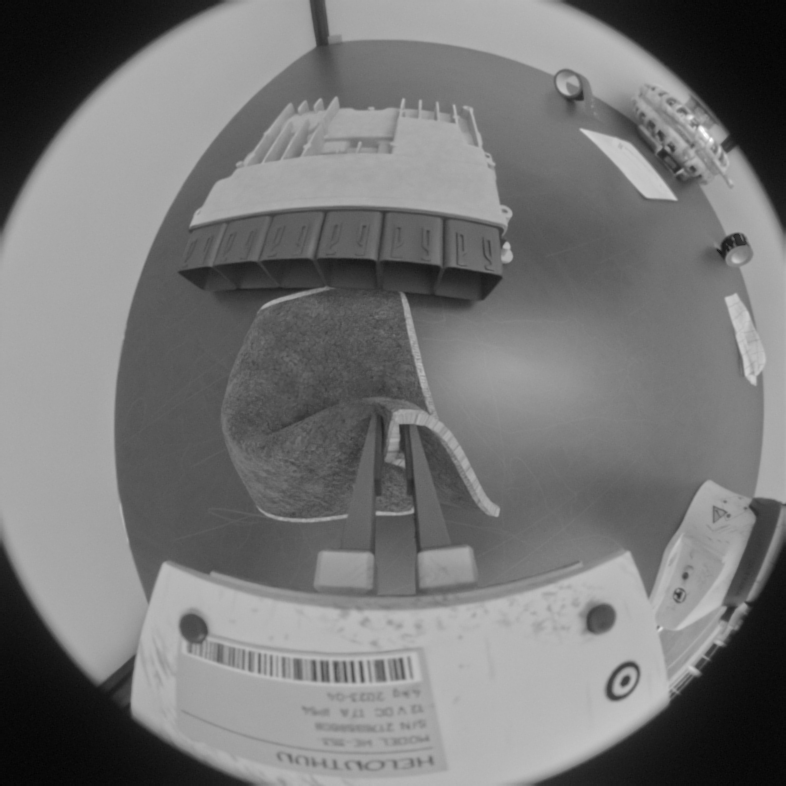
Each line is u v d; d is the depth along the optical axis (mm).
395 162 119
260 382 130
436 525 62
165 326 149
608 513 143
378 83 183
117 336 140
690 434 150
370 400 104
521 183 166
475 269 113
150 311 150
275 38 111
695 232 184
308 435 104
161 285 152
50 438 67
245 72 131
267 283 145
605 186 174
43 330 58
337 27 167
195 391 146
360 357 136
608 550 140
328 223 114
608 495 144
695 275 171
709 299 169
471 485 101
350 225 114
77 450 95
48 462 61
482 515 143
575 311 156
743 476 146
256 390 126
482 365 151
